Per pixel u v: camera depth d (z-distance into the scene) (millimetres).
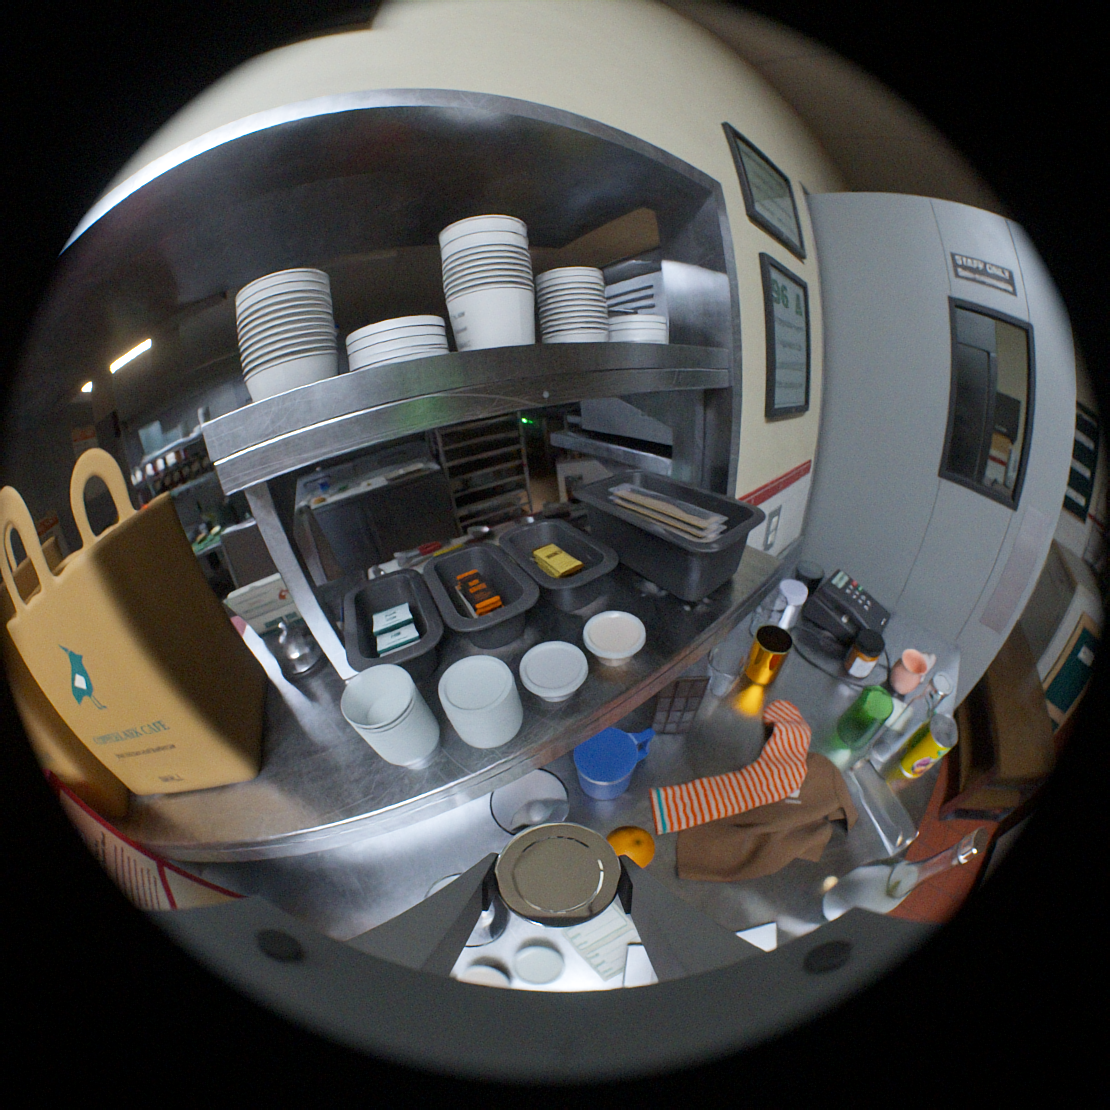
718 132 235
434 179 254
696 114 205
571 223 457
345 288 2244
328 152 126
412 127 135
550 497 3990
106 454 131
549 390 293
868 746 325
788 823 264
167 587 172
